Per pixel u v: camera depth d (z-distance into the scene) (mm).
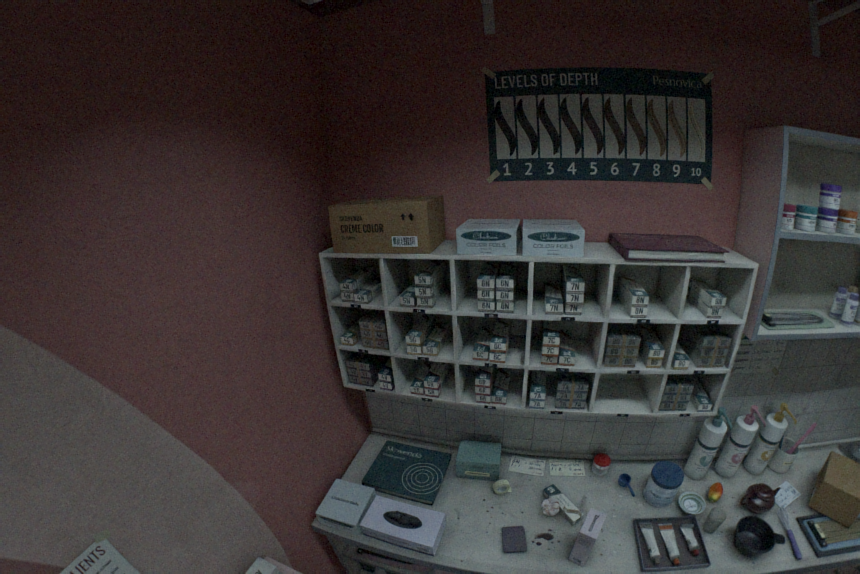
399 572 915
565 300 780
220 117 596
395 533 790
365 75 895
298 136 858
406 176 958
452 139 892
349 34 866
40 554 211
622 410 821
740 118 654
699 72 655
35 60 233
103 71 337
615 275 875
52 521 242
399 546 795
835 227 526
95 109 340
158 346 486
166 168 491
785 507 634
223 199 633
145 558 367
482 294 825
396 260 948
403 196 979
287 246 850
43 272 290
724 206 736
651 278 847
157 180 475
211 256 611
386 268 885
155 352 479
